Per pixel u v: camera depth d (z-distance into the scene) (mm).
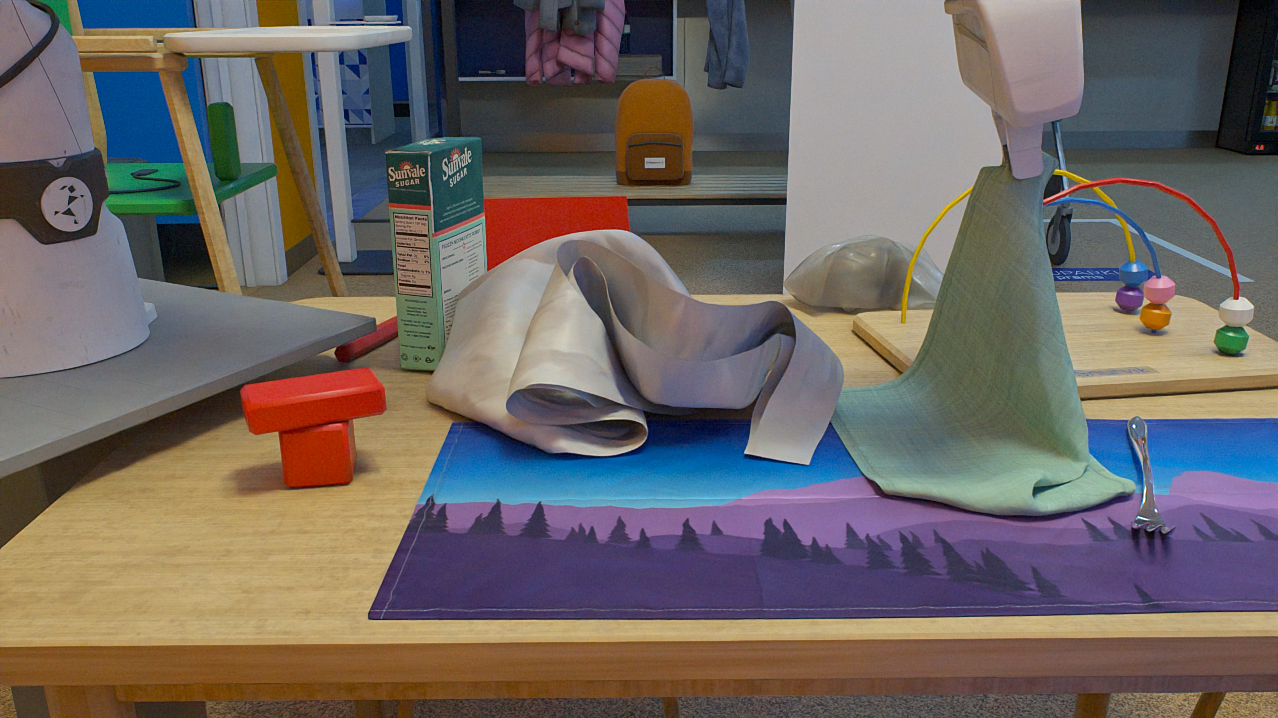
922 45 2143
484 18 5691
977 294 692
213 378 705
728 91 5828
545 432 677
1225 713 1237
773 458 668
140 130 2939
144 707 839
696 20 5708
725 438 705
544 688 550
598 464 666
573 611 505
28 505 750
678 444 695
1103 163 5410
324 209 3576
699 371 671
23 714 843
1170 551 558
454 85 3610
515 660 489
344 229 3320
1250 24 5615
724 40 3594
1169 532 550
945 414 735
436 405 767
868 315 926
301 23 3352
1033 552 557
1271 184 4774
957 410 732
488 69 5776
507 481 643
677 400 684
